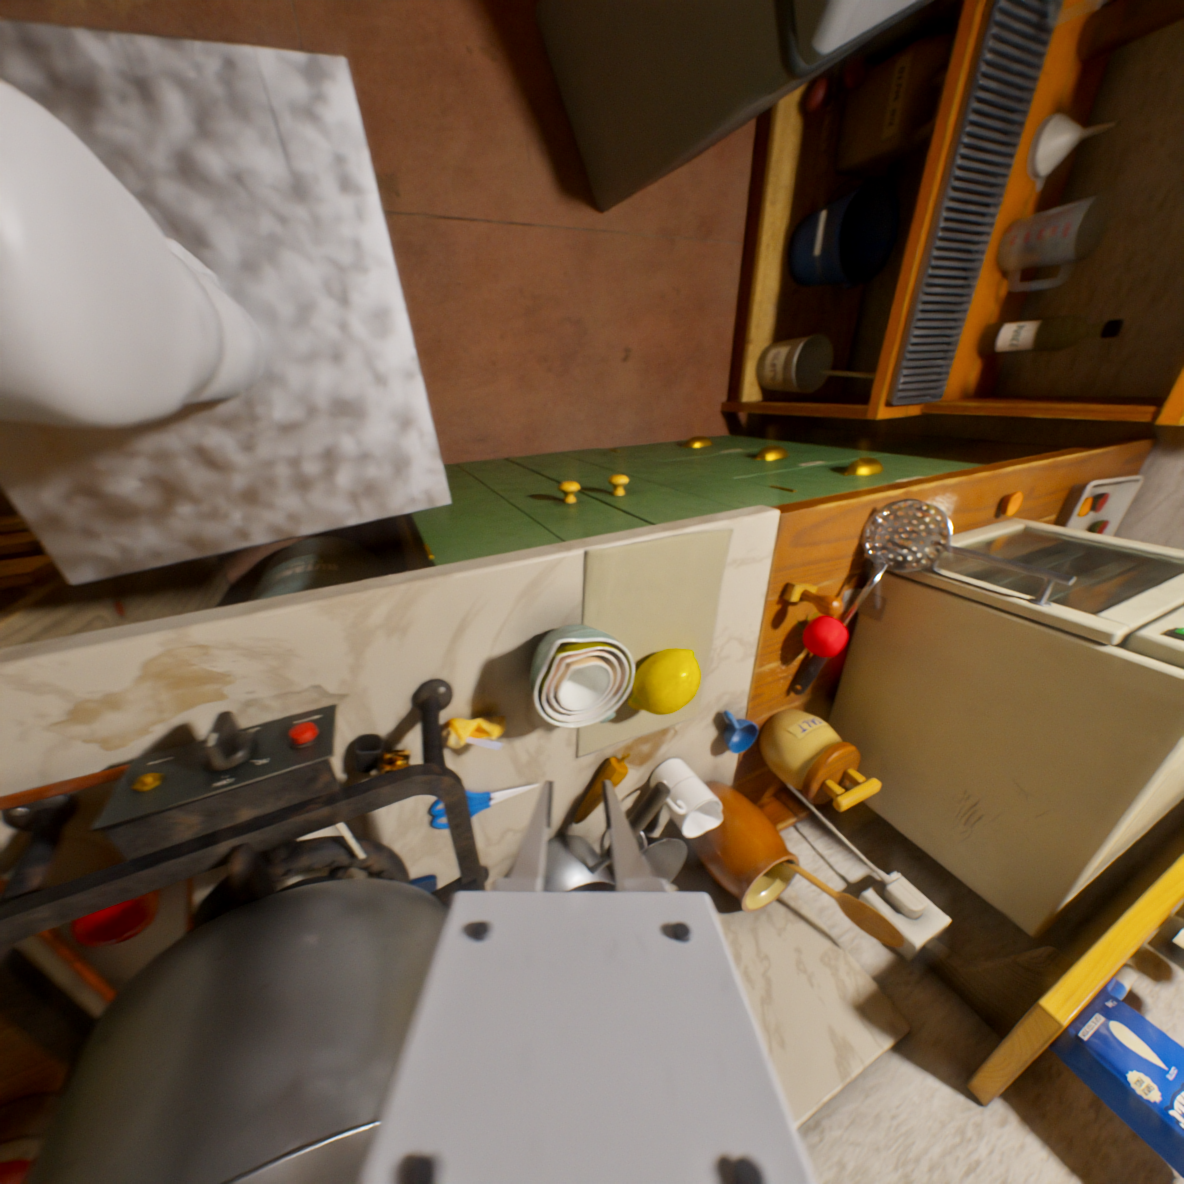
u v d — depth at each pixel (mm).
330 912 318
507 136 1000
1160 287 950
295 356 396
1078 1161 482
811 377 1377
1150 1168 476
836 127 1213
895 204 1175
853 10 568
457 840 418
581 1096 98
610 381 1320
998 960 565
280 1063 240
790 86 751
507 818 597
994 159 882
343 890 336
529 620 488
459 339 1116
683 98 776
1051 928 681
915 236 920
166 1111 224
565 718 473
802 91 1140
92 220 132
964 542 728
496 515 679
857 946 670
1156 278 952
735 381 1470
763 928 676
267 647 386
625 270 1216
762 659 697
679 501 708
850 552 684
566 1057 105
